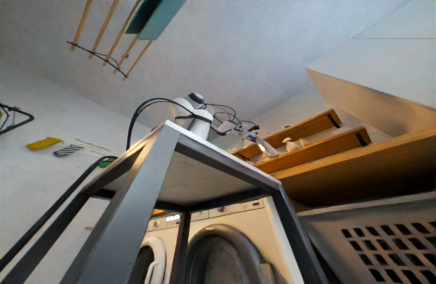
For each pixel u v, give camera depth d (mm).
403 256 381
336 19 1312
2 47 1480
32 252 274
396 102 658
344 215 491
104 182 325
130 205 115
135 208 116
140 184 132
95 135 1704
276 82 1784
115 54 1533
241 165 307
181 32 1385
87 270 80
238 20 1316
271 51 1515
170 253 827
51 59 1571
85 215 1204
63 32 1382
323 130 1322
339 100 1199
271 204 641
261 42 1451
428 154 491
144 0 675
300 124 1260
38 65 1619
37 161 1222
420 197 400
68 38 1420
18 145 1208
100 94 1909
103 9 1255
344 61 980
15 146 1192
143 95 1923
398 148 464
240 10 1262
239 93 1903
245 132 1055
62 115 1600
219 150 280
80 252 97
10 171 1086
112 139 1817
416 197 405
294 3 1228
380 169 575
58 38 1420
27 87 1546
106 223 101
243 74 1705
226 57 1559
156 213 1142
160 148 177
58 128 1490
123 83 1789
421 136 430
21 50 1502
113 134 1872
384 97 699
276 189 362
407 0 1216
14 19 1306
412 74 643
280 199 354
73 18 1302
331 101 1385
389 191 770
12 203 999
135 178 132
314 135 1349
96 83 1788
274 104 2042
